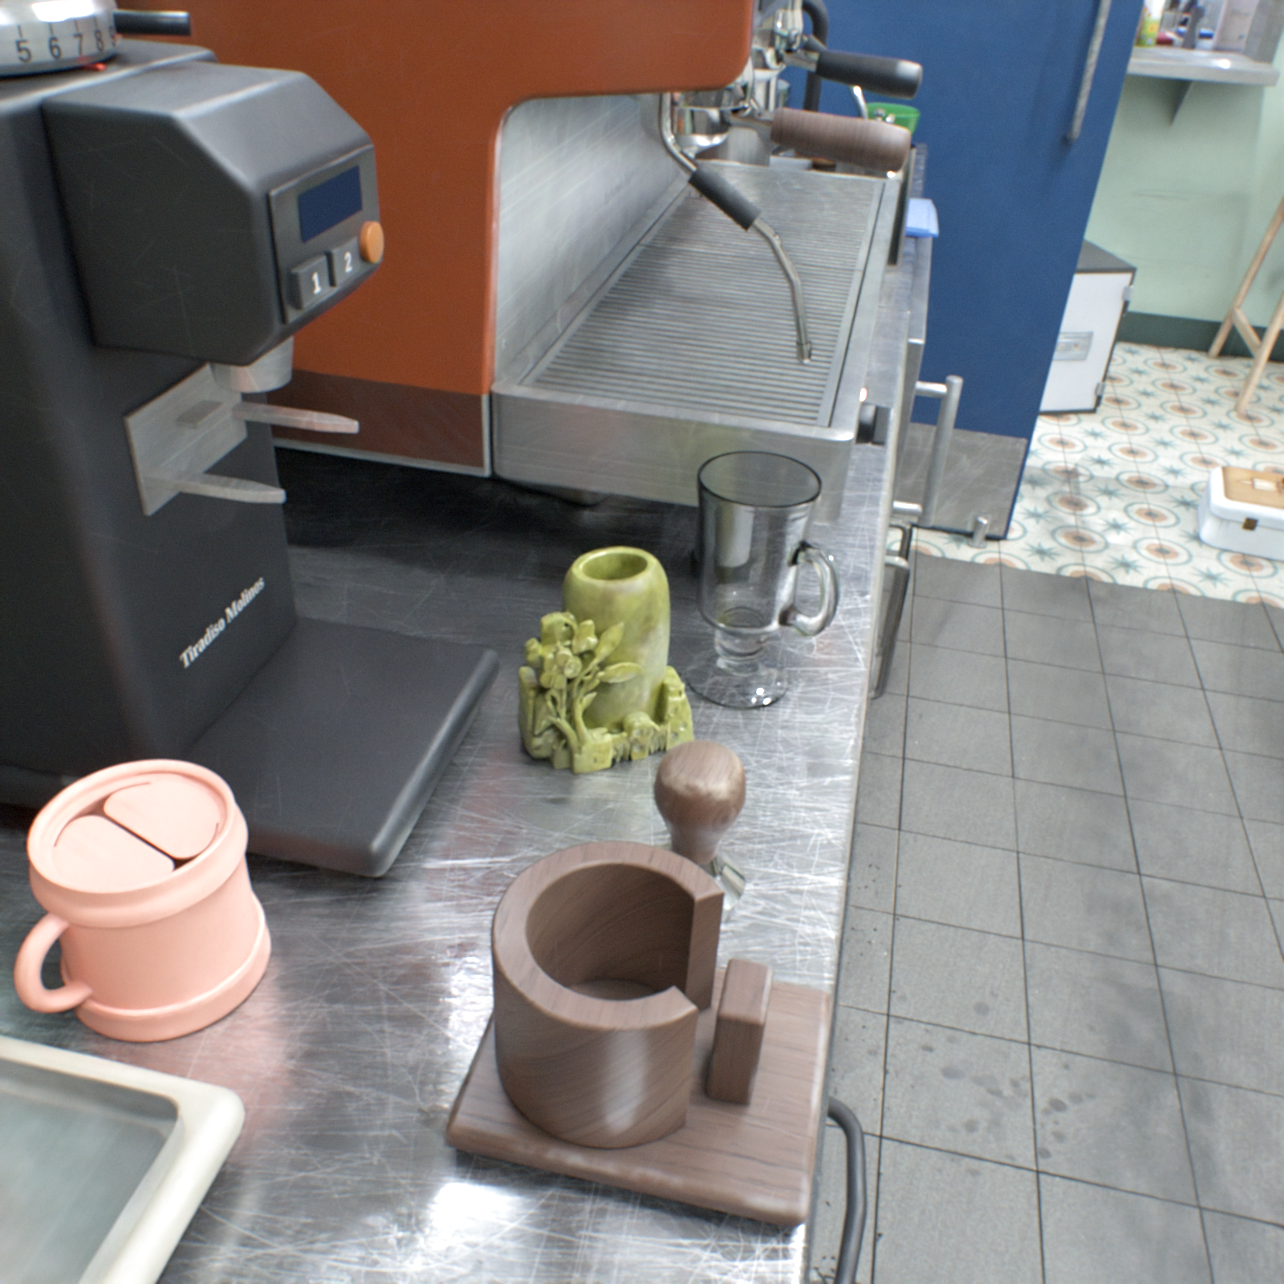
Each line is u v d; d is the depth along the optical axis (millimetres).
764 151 1568
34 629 562
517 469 809
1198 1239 1433
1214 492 2909
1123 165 3864
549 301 892
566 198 892
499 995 466
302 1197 473
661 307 942
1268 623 2637
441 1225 467
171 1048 527
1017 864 1956
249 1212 467
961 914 1855
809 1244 473
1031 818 2051
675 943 518
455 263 737
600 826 661
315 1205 471
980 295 2574
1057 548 2873
